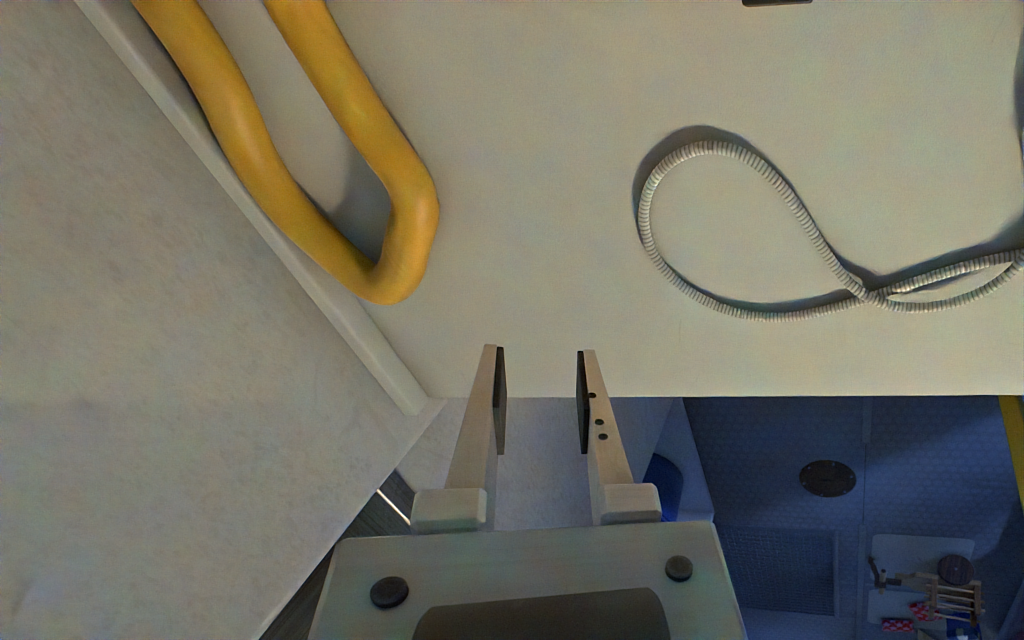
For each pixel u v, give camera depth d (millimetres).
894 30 221
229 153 294
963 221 271
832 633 2522
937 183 260
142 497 307
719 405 1569
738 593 2407
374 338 401
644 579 112
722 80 246
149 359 308
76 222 278
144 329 306
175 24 252
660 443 1597
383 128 275
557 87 261
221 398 344
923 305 298
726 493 1877
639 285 334
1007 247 276
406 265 326
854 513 1823
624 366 387
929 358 334
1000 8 210
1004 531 1743
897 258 291
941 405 1416
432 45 258
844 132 252
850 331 330
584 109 266
